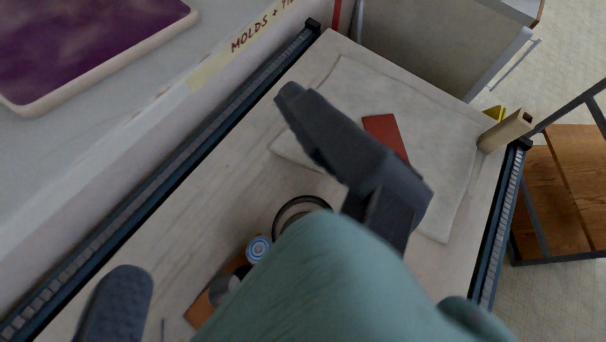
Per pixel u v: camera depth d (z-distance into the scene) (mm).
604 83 1010
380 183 54
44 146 148
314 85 725
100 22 179
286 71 790
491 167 706
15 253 442
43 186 139
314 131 76
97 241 504
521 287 1379
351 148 61
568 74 2218
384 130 690
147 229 509
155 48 188
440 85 1362
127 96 169
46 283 471
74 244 538
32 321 447
